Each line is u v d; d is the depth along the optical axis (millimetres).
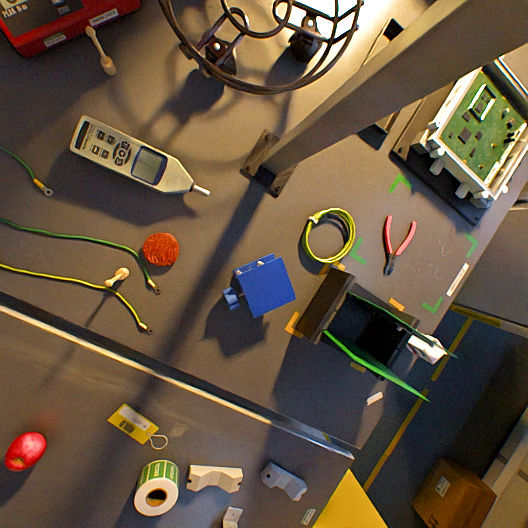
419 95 215
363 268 693
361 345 714
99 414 594
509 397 2150
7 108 479
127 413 607
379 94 236
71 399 576
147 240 551
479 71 640
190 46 410
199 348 624
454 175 685
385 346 676
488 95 656
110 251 551
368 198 667
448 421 2034
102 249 547
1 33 433
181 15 519
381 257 700
